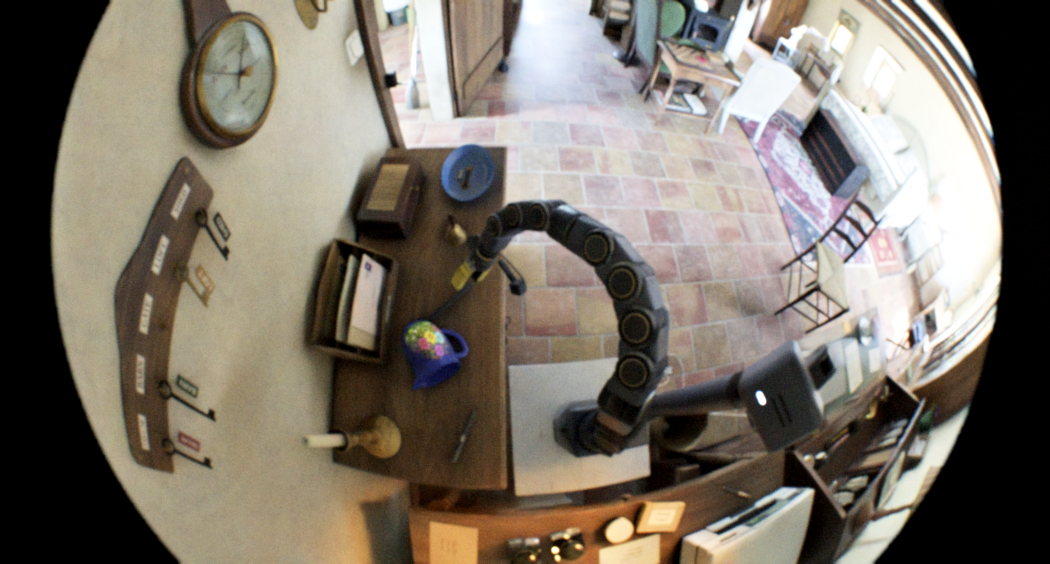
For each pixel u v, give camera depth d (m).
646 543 0.459
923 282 1.399
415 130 2.192
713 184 2.099
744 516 0.418
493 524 0.503
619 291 0.367
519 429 0.748
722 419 1.256
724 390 0.314
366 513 0.568
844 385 0.601
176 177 0.188
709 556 0.317
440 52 1.755
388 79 0.861
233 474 0.193
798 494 0.362
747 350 1.457
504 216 0.523
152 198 0.152
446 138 2.153
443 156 0.955
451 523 0.495
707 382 0.375
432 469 0.519
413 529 0.470
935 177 1.109
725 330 1.527
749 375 0.217
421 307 0.711
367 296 0.630
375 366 0.627
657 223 1.877
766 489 0.489
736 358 1.436
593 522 0.510
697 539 0.407
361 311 0.601
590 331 1.520
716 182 2.112
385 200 0.757
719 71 1.901
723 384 0.324
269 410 0.355
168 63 0.123
